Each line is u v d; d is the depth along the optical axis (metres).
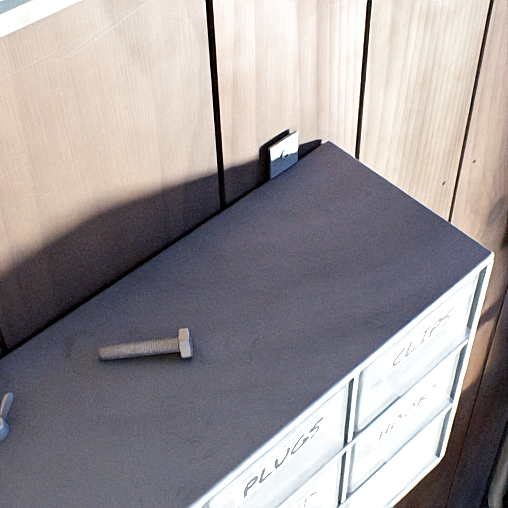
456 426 1.439
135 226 0.604
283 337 0.582
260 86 0.615
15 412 0.549
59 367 0.570
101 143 0.539
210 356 0.573
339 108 0.699
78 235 0.570
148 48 0.524
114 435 0.537
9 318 0.567
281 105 0.644
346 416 0.612
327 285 0.609
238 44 0.576
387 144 0.782
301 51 0.626
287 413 0.545
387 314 0.592
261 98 0.624
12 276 0.548
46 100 0.492
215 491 0.516
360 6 0.645
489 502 1.394
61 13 0.467
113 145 0.547
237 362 0.570
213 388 0.558
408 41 0.715
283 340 0.580
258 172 0.670
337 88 0.682
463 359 0.710
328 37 0.639
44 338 0.585
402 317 0.590
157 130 0.568
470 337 0.689
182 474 0.520
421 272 0.615
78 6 0.472
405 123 0.784
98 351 0.577
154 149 0.575
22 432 0.540
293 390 0.556
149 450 0.530
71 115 0.511
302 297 0.603
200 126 0.595
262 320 0.591
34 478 0.520
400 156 0.811
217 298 0.604
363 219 0.648
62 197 0.541
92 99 0.515
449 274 0.613
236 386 0.558
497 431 1.656
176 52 0.541
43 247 0.553
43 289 0.575
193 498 0.510
